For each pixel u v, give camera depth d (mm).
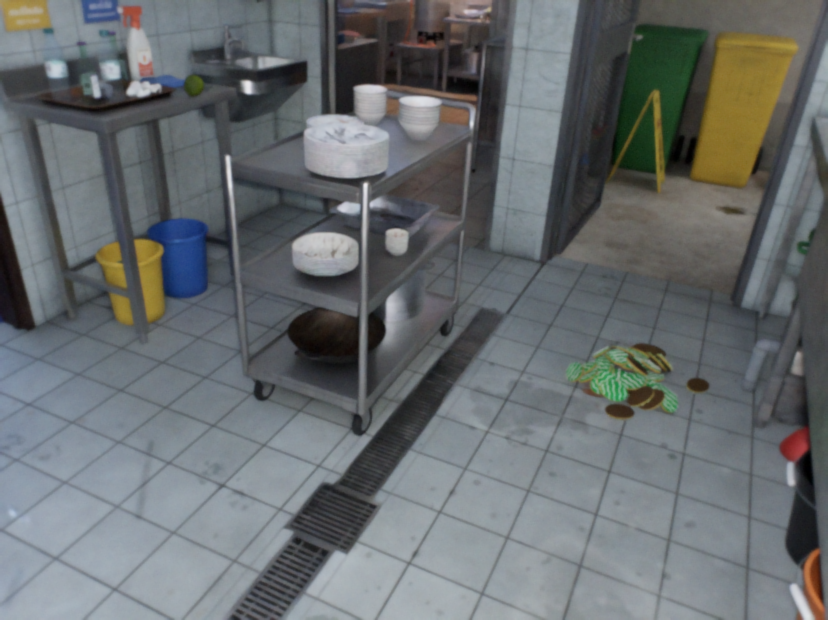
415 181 4453
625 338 2787
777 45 4150
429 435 2185
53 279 2669
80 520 1808
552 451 2144
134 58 2643
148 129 2860
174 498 1894
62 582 1637
